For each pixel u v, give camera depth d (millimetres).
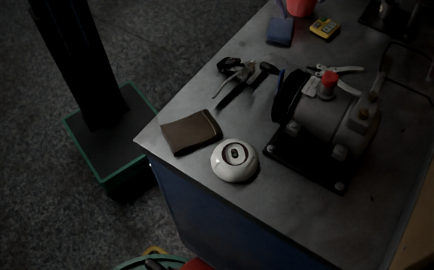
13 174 1775
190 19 2414
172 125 789
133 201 1671
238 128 798
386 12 960
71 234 1585
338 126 641
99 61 1382
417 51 871
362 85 856
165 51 2242
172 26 2379
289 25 959
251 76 856
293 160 735
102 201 1676
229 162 712
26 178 1759
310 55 920
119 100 1604
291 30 948
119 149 1552
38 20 1099
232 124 804
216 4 2500
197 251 1385
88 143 1576
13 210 1658
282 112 687
